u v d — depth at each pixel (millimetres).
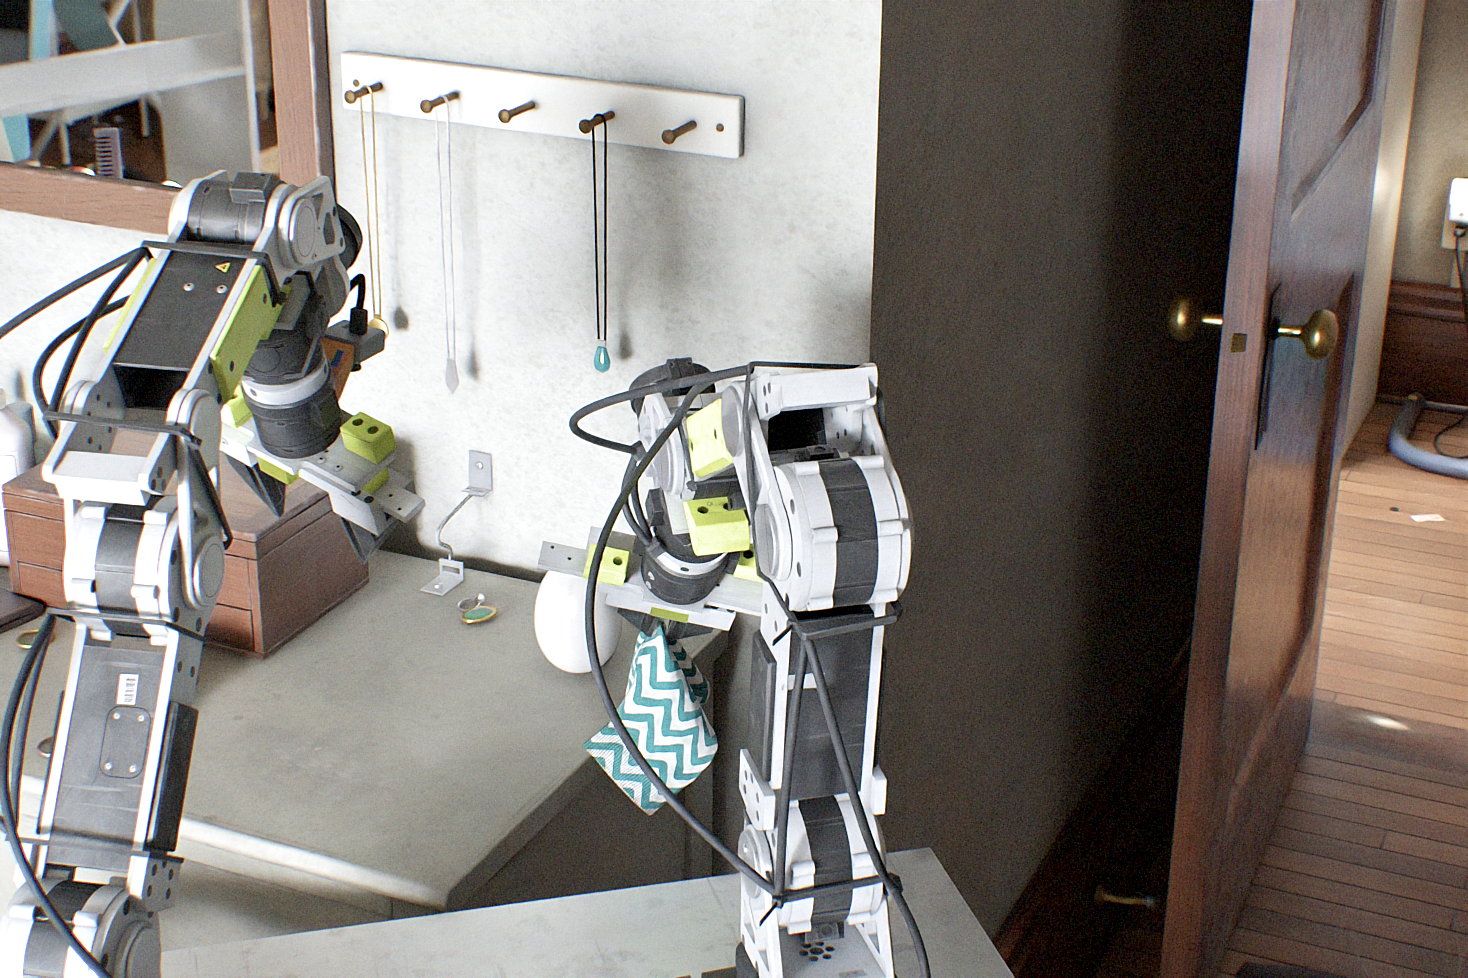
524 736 1845
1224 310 2525
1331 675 3835
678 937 1607
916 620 2166
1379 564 4242
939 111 1980
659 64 1910
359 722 1863
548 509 2114
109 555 1332
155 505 1348
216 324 1379
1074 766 2861
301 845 1691
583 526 2105
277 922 1739
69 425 1323
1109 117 2492
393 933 1608
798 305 1935
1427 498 4530
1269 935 3129
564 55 1944
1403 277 4927
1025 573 2494
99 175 2179
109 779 1337
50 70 2159
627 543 1708
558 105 1947
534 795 1761
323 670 1946
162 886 1338
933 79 1952
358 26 2018
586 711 1885
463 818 1729
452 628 2021
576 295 2022
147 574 1327
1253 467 2617
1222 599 2646
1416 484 4594
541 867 1823
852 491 1291
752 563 1695
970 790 2440
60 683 1919
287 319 1497
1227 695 2711
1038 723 2659
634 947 1595
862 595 1305
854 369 1318
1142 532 2988
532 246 2023
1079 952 2976
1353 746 3606
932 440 2118
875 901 1411
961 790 2408
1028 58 2188
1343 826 3392
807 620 1339
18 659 1958
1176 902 2810
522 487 2118
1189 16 2745
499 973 1565
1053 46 2256
